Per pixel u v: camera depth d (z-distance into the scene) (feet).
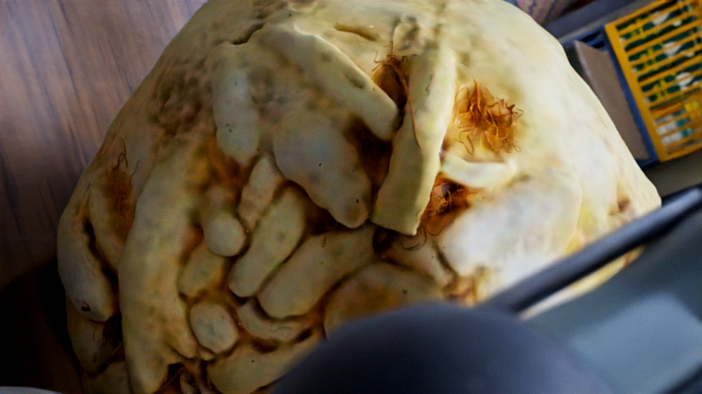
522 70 0.483
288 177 0.445
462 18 0.501
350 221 0.436
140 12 0.833
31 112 0.679
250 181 0.450
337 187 0.436
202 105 0.471
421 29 0.484
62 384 0.615
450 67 0.463
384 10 0.493
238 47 0.479
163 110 0.491
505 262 0.454
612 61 7.919
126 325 0.481
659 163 8.399
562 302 0.177
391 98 0.467
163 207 0.462
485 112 0.471
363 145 0.458
